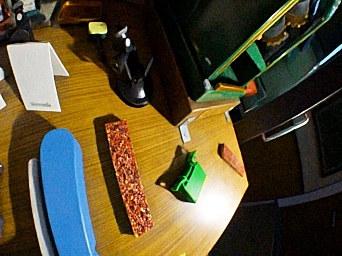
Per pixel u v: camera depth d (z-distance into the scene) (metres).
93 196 0.115
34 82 0.070
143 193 0.141
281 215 0.866
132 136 0.165
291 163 0.703
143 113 0.185
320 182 0.427
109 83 0.164
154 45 0.225
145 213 0.136
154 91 0.209
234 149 0.317
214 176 0.237
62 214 0.066
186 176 0.175
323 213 0.390
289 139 0.714
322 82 0.110
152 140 0.181
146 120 0.184
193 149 0.223
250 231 0.672
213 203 0.215
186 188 0.169
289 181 0.718
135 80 0.164
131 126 0.168
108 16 0.196
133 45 0.151
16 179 0.054
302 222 0.610
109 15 0.199
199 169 0.193
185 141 0.215
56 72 0.109
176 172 0.189
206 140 0.252
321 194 0.399
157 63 0.226
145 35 0.240
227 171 0.269
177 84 0.185
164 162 0.182
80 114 0.129
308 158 0.552
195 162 0.200
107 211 0.119
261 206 0.738
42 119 0.094
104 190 0.124
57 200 0.067
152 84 0.200
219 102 0.224
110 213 0.120
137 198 0.134
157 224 0.147
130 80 0.160
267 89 0.854
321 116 0.418
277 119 0.238
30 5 0.064
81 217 0.077
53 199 0.065
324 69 0.098
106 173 0.131
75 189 0.081
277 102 0.231
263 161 0.968
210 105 0.201
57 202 0.067
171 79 0.196
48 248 0.050
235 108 0.973
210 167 0.237
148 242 0.133
